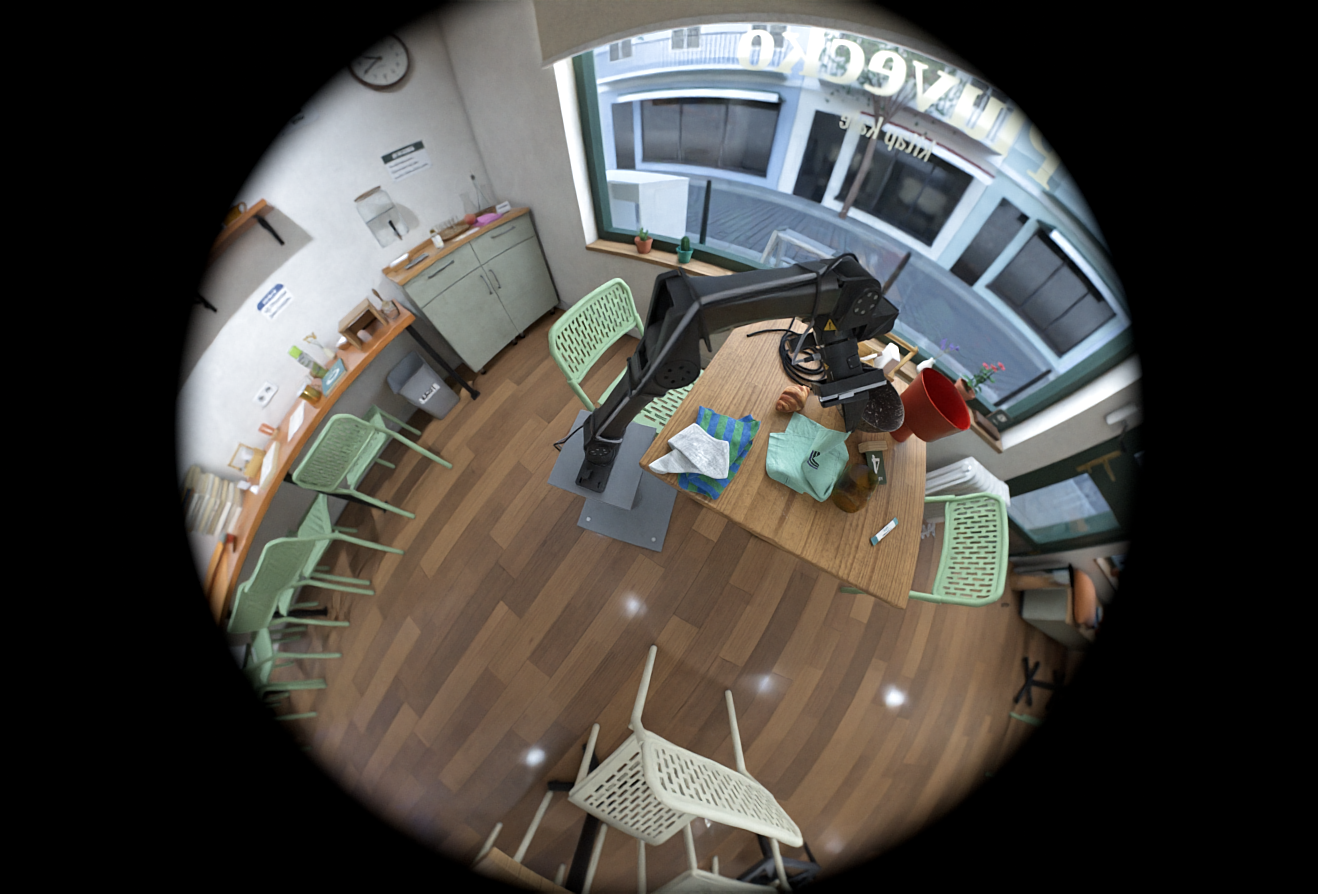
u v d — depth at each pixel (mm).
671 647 844
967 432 684
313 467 467
